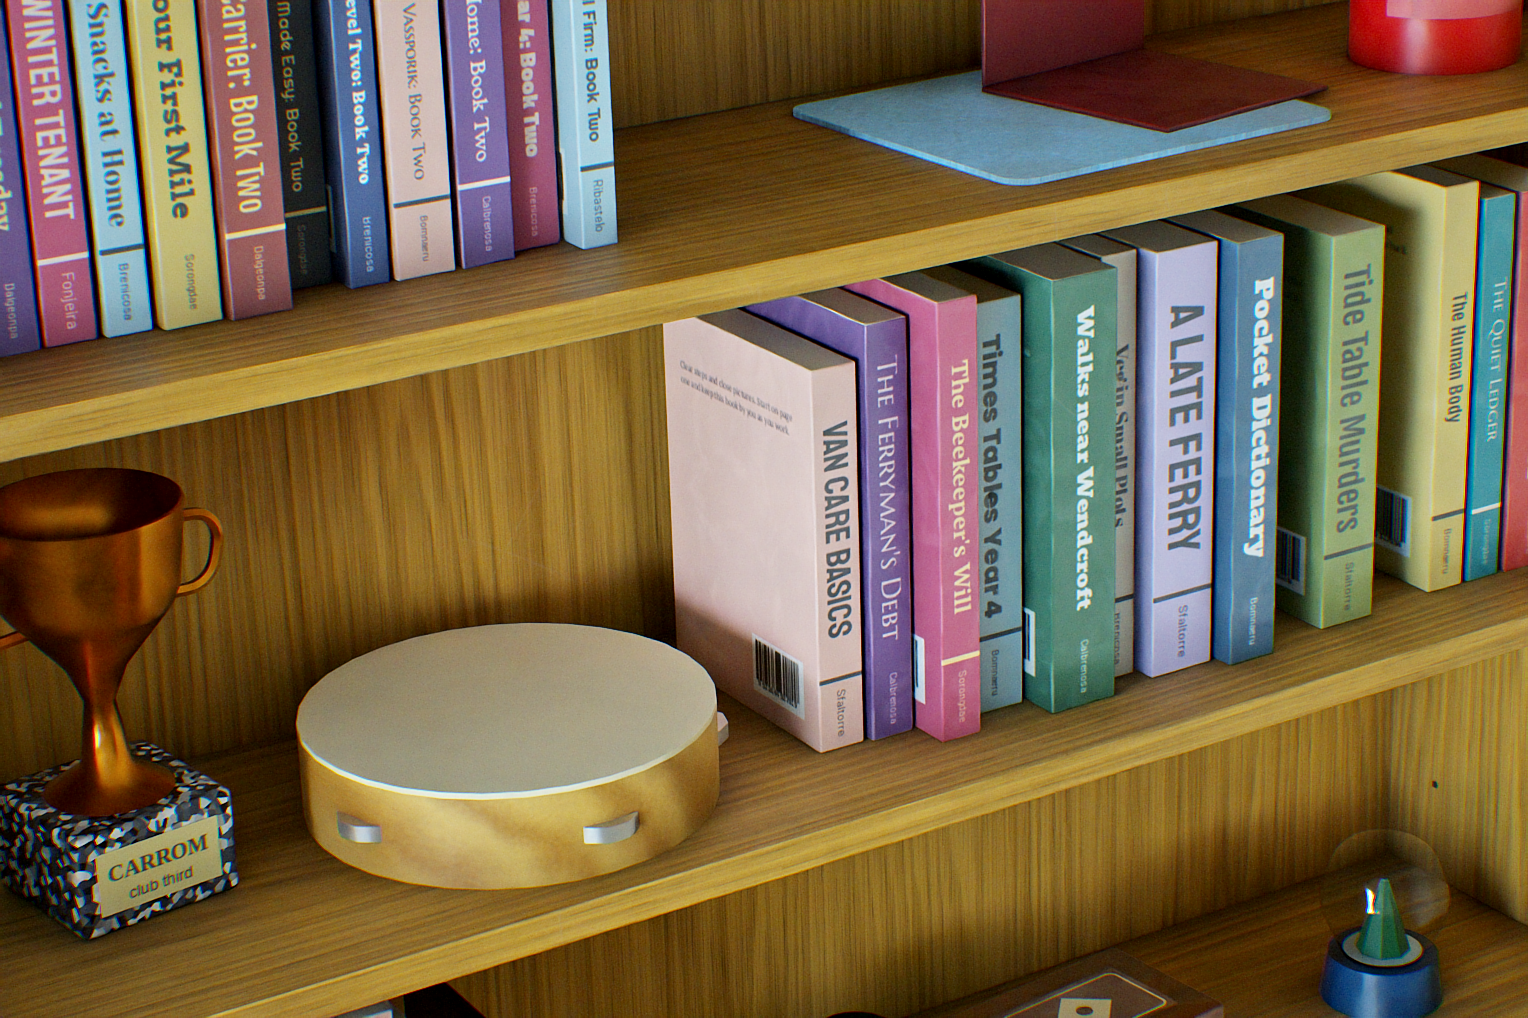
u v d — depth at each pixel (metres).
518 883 1.514
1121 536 1.692
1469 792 2.063
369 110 1.413
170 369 1.336
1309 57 1.786
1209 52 1.805
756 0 1.710
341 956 1.459
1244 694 1.693
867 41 1.753
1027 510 1.657
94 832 1.468
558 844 1.512
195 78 1.359
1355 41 1.766
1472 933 2.035
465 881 1.515
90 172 1.353
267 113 1.376
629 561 1.767
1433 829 2.101
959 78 1.752
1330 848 2.115
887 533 1.619
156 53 1.347
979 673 1.648
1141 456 1.682
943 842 1.940
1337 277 1.702
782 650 1.652
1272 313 1.673
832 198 1.548
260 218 1.388
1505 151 1.917
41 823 1.482
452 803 1.501
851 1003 1.938
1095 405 1.634
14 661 1.595
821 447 1.588
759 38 1.717
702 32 1.698
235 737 1.670
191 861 1.502
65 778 1.505
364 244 1.430
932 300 1.573
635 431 1.745
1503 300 1.777
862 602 1.632
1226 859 2.068
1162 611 1.705
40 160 1.341
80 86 1.341
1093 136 1.629
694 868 1.528
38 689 1.605
